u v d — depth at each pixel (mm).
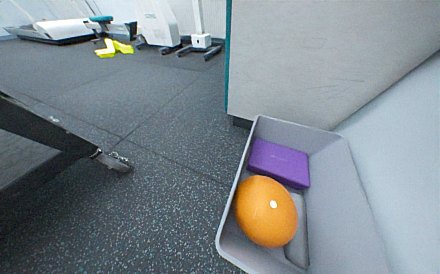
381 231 211
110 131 624
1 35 2273
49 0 2189
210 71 1135
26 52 1678
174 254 317
